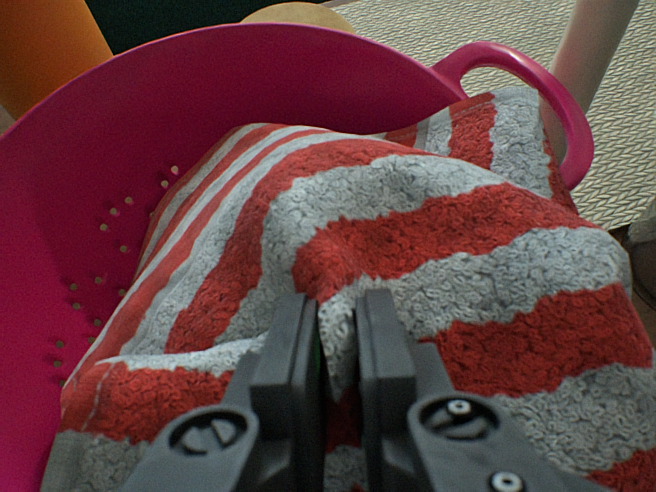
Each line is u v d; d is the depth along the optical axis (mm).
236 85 227
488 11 358
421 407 62
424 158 130
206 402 110
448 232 119
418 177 125
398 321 83
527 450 53
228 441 59
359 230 118
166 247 170
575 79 184
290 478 64
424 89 191
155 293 149
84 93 205
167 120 230
